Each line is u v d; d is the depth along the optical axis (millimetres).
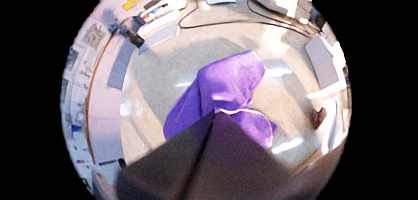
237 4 163
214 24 155
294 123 95
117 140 832
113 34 604
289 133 95
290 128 96
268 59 120
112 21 532
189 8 198
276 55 118
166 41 176
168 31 181
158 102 148
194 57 148
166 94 147
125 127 163
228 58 120
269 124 97
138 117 155
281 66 113
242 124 95
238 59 118
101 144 525
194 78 141
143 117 152
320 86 80
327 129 58
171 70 154
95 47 501
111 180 561
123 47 940
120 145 860
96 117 547
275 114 106
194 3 205
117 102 949
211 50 144
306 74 97
